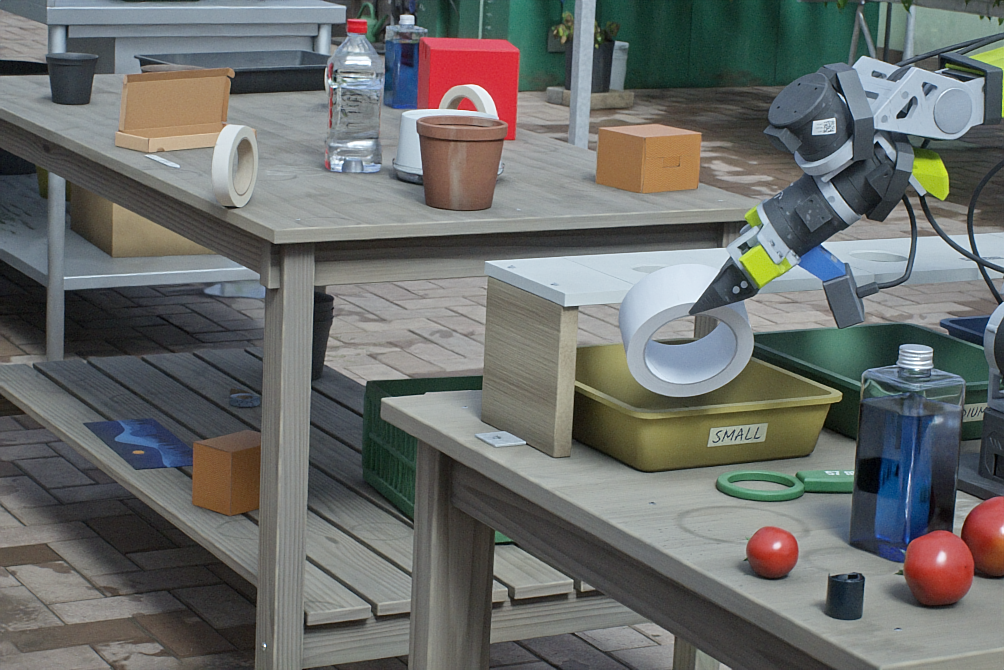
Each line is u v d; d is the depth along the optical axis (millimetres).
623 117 10793
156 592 4453
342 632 3661
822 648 1847
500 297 2351
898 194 2072
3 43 12384
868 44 9527
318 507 4113
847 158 2058
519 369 2327
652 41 11746
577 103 8572
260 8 5895
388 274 3574
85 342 6287
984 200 9095
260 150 4101
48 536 4738
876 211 2093
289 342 3505
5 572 4518
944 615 1903
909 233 8346
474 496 2406
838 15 12200
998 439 2229
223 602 4416
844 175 2082
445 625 2476
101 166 4130
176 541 4745
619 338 6604
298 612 3601
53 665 4076
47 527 4792
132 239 6094
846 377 2379
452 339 6502
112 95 4662
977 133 10817
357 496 4184
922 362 2018
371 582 3752
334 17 5987
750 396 2426
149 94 4093
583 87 8569
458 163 3610
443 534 2453
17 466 5196
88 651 4144
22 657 4105
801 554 2036
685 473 2255
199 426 4570
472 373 6154
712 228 3813
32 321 6484
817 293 7300
